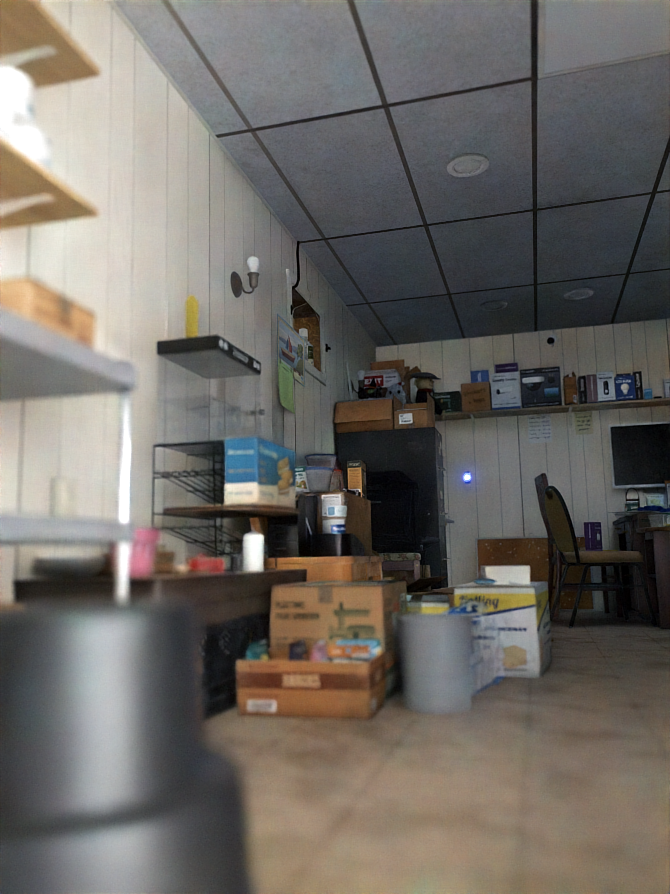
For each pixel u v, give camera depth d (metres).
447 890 1.037
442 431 6.571
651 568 4.928
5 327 1.278
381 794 1.454
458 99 3.180
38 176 1.708
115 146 2.590
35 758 0.767
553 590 6.103
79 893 0.710
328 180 3.820
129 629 0.819
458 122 3.346
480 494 6.412
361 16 2.690
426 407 5.427
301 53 2.870
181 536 2.893
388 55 2.896
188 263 3.095
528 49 2.884
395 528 4.227
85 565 1.957
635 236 4.587
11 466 1.979
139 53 2.800
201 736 0.899
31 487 2.052
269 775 1.596
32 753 0.768
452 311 5.894
